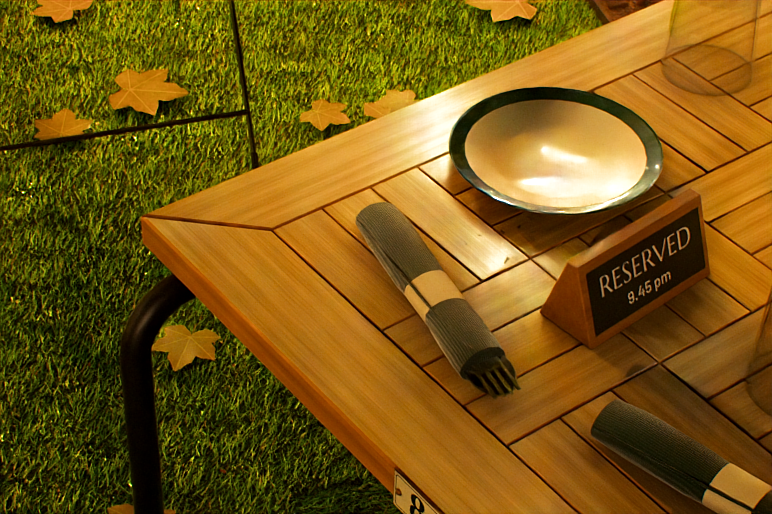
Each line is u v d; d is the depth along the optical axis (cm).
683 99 148.2
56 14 292.3
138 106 272.7
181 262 131.4
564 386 121.2
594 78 150.2
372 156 140.9
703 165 141.1
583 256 122.1
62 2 295.2
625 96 148.3
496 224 134.9
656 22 157.3
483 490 113.6
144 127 253.5
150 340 134.2
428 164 140.3
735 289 129.5
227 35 290.7
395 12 298.4
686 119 145.9
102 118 272.7
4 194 257.6
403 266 126.7
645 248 125.2
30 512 210.6
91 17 293.0
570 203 134.9
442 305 123.2
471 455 115.9
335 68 283.3
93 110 273.9
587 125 143.3
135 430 139.5
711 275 130.6
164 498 211.4
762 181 139.7
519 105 144.4
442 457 115.7
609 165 139.7
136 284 242.9
